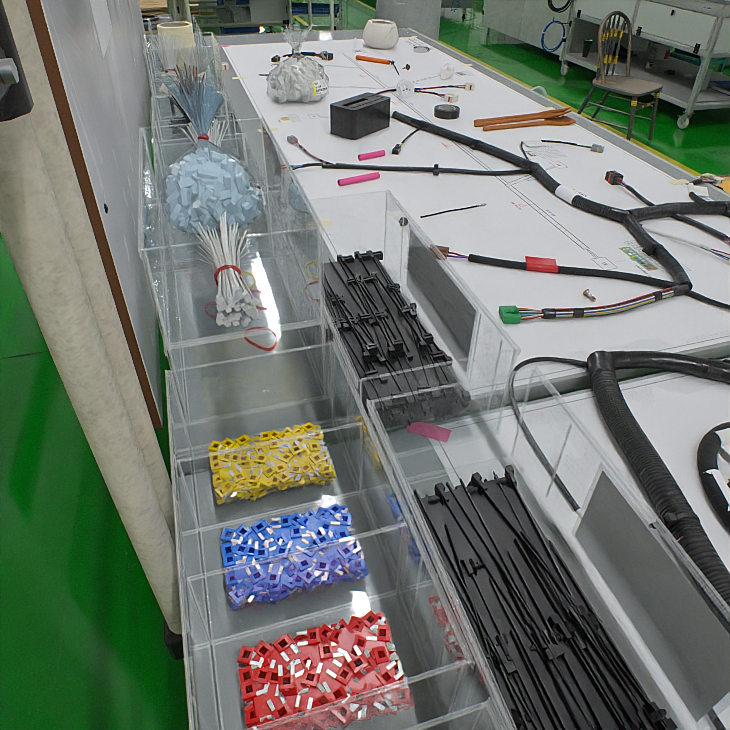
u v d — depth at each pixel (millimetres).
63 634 1322
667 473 516
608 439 584
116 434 343
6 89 207
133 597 1398
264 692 373
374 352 607
